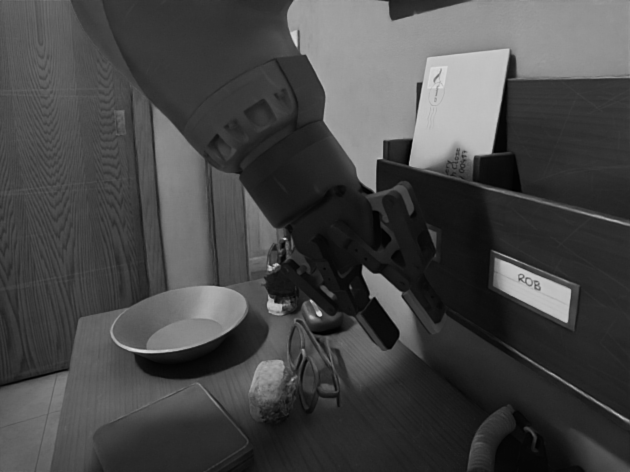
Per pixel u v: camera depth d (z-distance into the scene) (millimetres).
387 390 394
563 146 293
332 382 404
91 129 1487
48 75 1386
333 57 612
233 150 258
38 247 1431
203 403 343
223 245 1685
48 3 1356
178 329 476
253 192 273
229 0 241
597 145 271
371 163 540
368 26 521
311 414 359
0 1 1277
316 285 317
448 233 331
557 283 246
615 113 259
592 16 274
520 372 351
